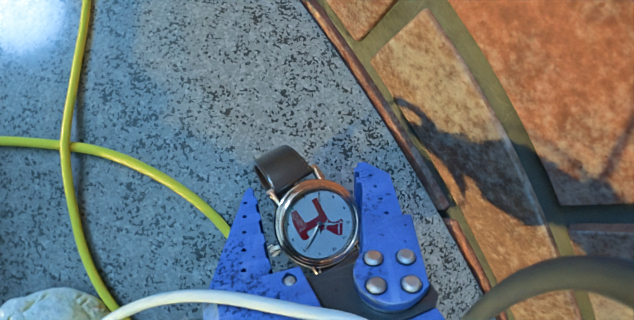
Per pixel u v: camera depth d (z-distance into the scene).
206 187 0.169
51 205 0.142
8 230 0.132
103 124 0.157
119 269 0.149
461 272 0.208
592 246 0.111
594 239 0.109
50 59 0.150
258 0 0.193
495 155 0.143
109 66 0.161
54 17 0.153
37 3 0.150
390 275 0.083
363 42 0.187
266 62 0.189
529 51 0.100
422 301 0.082
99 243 0.148
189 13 0.179
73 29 0.157
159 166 0.163
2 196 0.133
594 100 0.086
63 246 0.141
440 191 0.205
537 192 0.134
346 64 0.207
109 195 0.153
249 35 0.188
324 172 0.189
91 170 0.152
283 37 0.194
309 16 0.202
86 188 0.149
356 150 0.197
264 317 0.077
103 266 0.146
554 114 0.104
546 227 0.136
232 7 0.188
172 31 0.175
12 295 0.127
